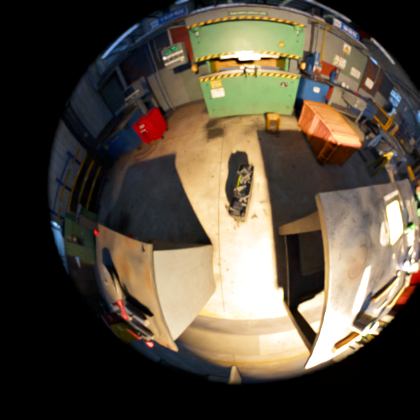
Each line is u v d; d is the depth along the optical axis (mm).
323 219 293
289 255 765
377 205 274
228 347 367
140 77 1081
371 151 1506
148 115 1269
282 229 918
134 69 755
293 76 1137
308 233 825
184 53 583
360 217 269
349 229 259
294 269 709
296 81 1212
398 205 241
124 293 136
